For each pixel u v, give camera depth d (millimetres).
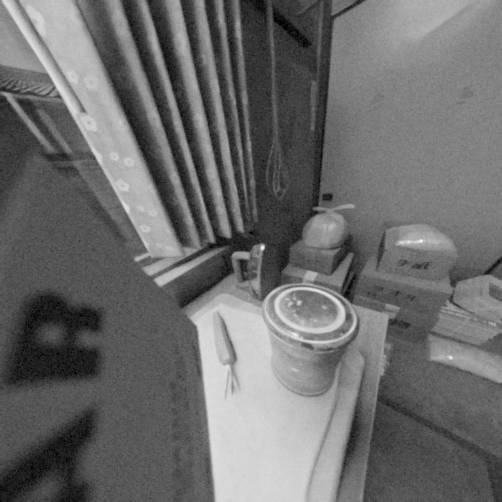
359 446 226
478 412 650
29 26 172
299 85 678
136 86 246
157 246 400
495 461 549
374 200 1002
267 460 209
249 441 226
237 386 285
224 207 428
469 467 546
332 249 819
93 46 196
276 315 181
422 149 778
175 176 327
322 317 172
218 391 282
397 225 1014
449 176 783
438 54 619
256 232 628
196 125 324
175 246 393
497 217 778
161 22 250
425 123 729
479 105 635
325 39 706
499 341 856
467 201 799
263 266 412
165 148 296
